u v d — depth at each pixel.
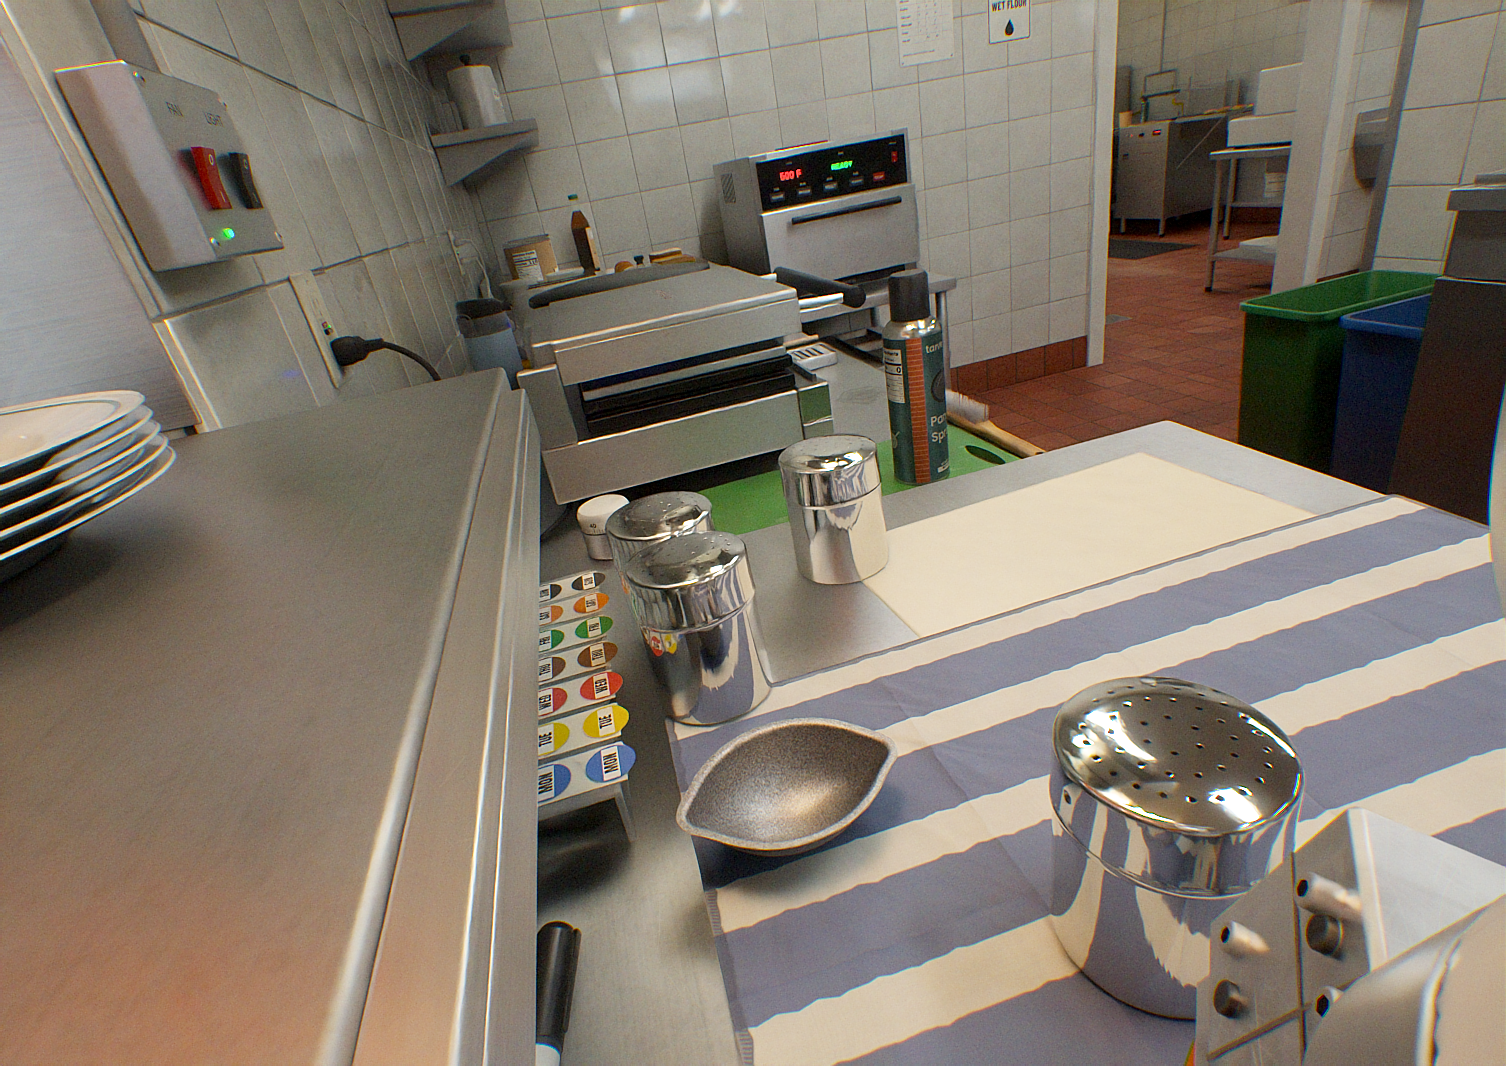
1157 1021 0.252
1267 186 5.794
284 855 0.135
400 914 0.122
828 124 3.030
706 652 0.404
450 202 2.179
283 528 0.296
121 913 0.129
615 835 0.367
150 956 0.120
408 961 0.113
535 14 2.650
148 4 0.586
